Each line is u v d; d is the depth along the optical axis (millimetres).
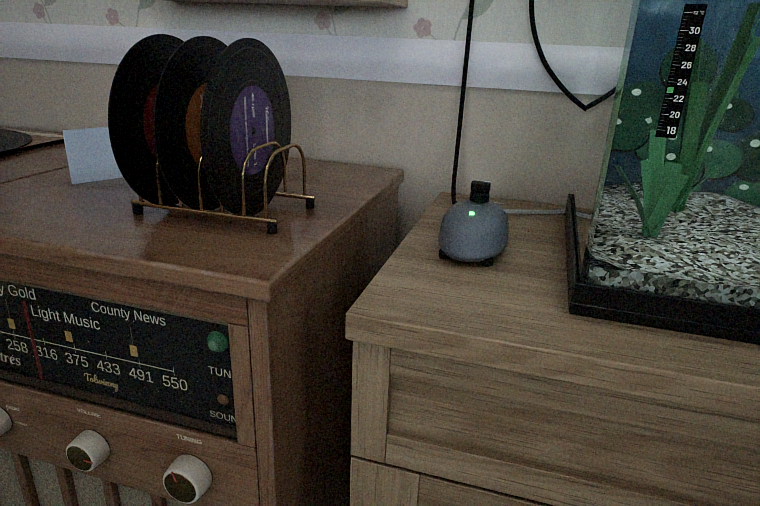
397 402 500
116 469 580
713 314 432
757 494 429
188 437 529
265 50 547
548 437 467
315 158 886
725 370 396
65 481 620
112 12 900
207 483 531
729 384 382
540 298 495
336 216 585
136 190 536
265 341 459
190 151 531
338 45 798
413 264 557
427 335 439
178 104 504
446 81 775
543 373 421
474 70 751
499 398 467
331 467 690
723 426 410
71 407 565
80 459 554
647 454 445
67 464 603
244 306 452
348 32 800
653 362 402
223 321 464
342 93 835
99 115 980
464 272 543
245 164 519
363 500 546
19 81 1005
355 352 484
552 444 468
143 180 543
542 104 757
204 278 443
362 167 805
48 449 603
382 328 449
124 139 510
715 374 390
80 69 957
